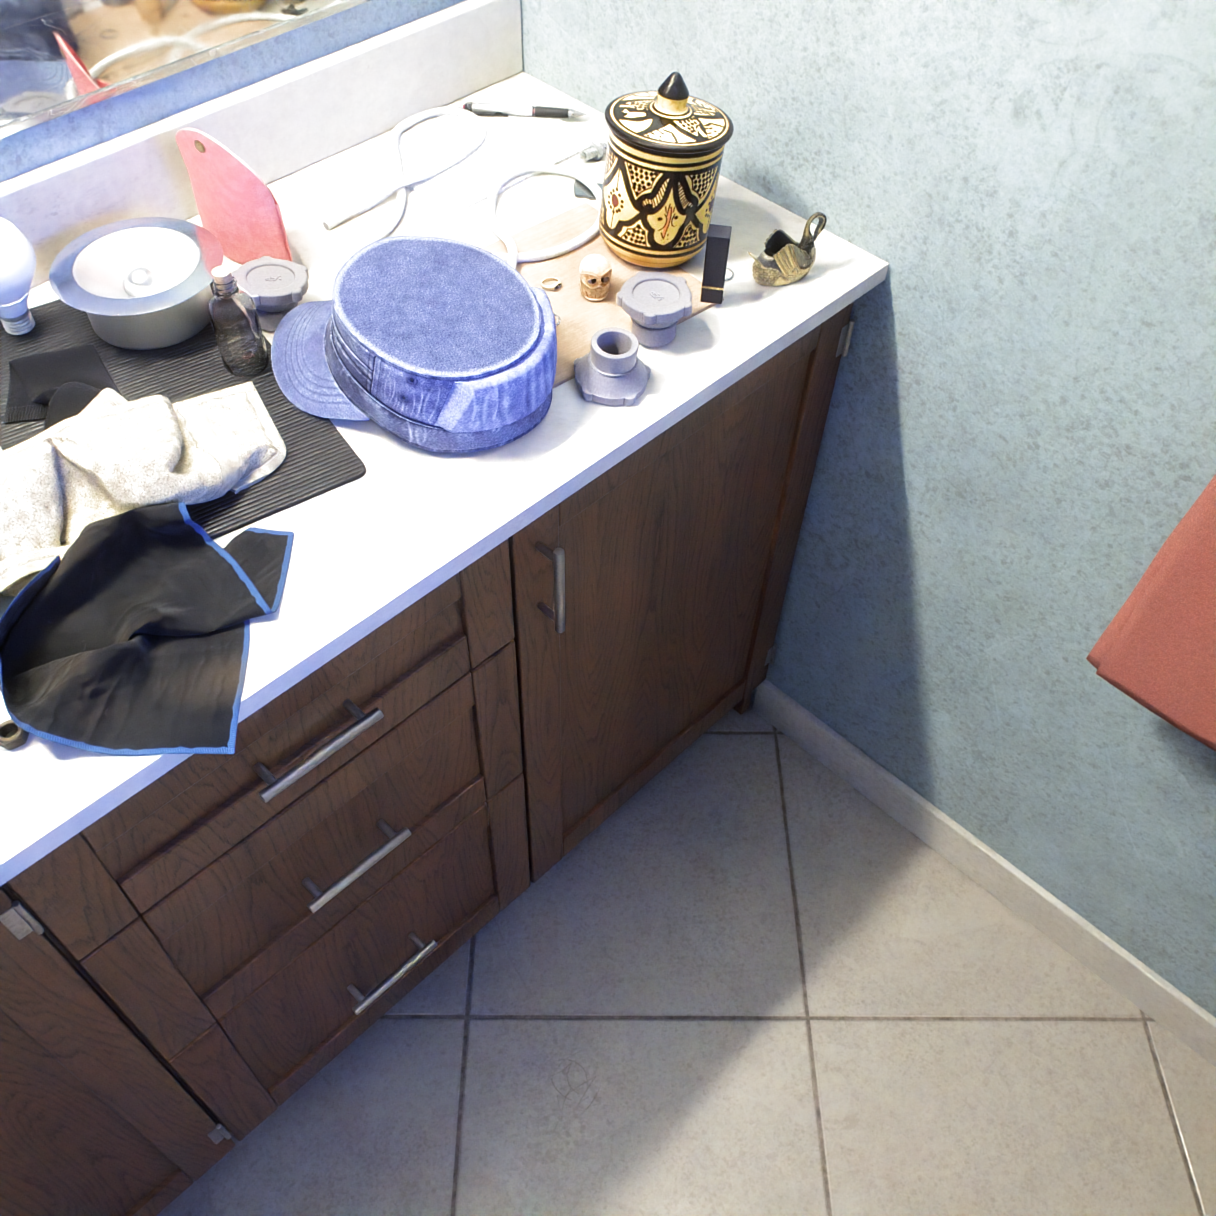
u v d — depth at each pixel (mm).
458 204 1210
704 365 1062
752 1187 1410
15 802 763
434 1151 1426
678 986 1564
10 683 817
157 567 886
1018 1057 1516
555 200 1227
